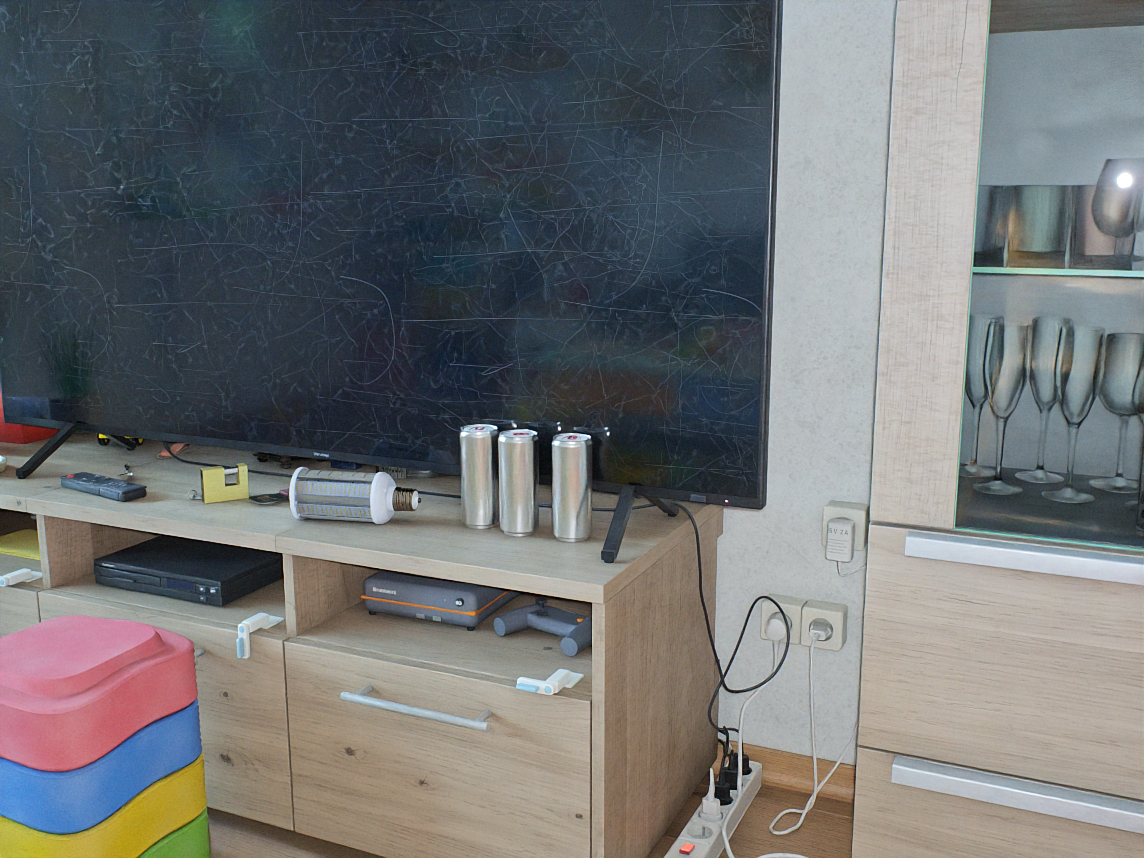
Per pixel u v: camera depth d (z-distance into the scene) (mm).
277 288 1817
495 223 1634
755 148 1459
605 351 1599
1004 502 1483
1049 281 1600
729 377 1530
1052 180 1575
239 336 1867
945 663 1393
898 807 1453
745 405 1528
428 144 1655
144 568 1864
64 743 1453
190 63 1806
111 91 1884
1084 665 1325
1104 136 1539
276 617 1764
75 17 1887
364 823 1686
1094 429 1612
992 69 1581
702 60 1466
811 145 1735
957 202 1290
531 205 1605
